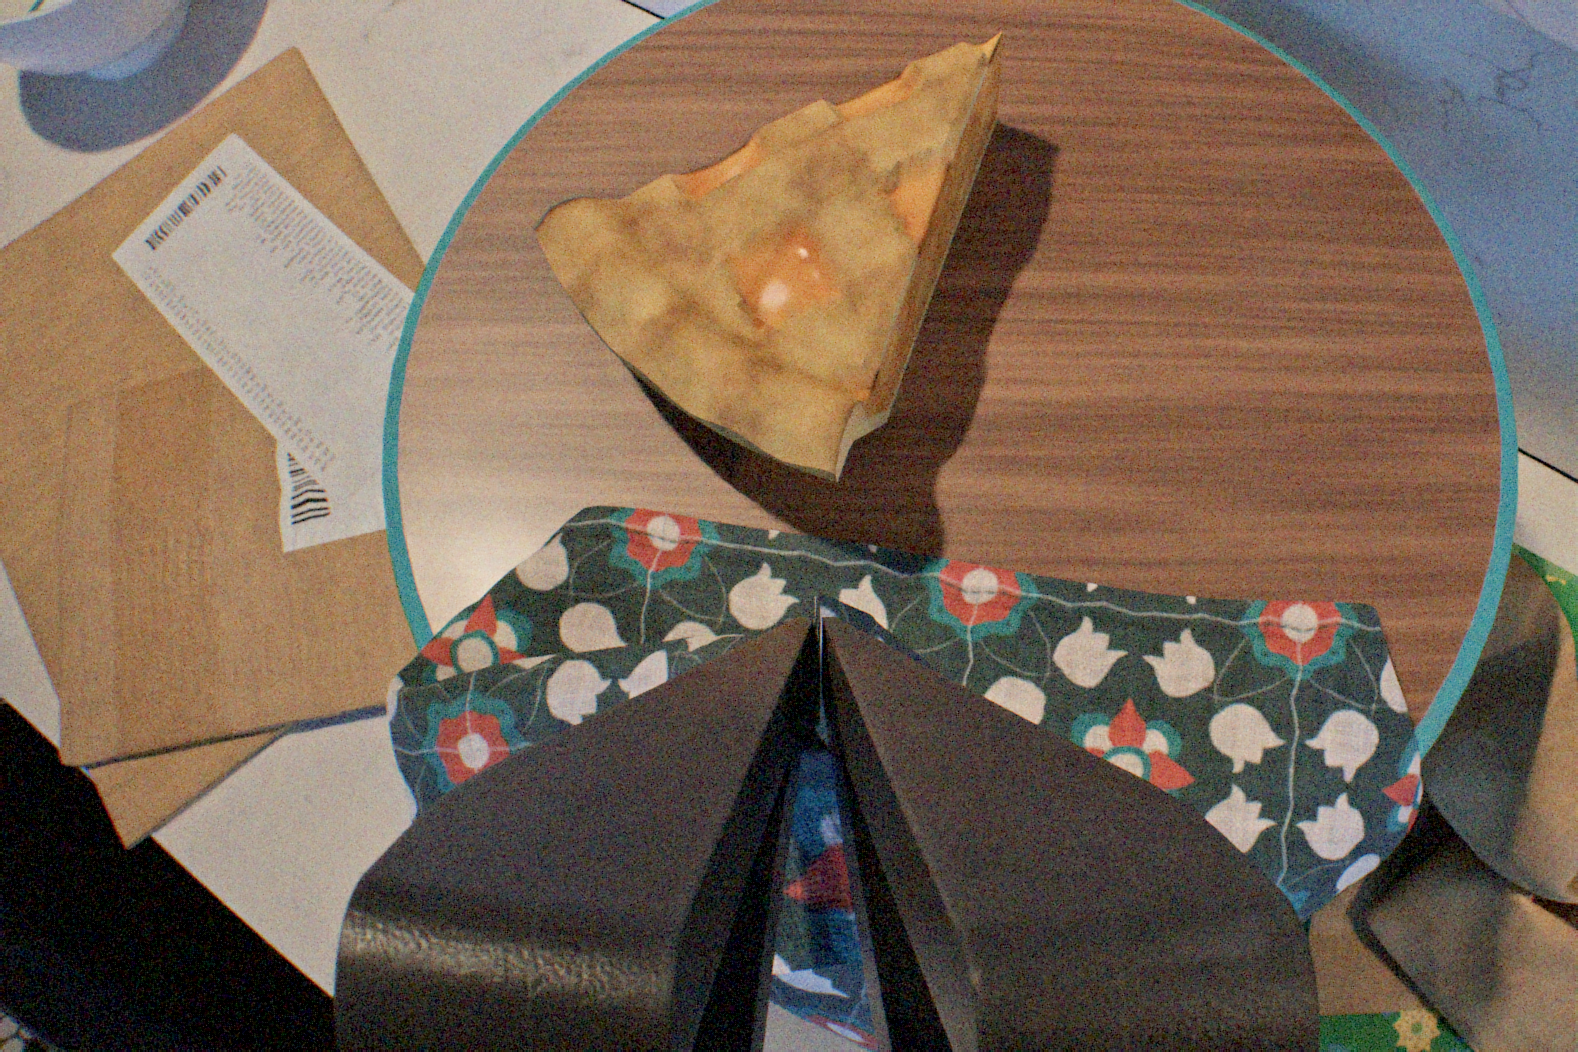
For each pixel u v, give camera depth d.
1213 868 0.078
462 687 0.240
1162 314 0.315
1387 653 0.273
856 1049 0.373
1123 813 0.087
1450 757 0.371
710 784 0.088
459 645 0.255
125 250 0.466
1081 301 0.315
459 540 0.274
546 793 0.081
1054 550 0.287
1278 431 0.304
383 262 0.475
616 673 0.239
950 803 0.088
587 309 0.263
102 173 0.486
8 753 0.510
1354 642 0.270
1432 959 0.383
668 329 0.257
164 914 0.489
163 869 0.519
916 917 0.083
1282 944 0.071
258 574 0.410
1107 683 0.274
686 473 0.287
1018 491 0.292
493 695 0.240
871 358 0.269
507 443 0.286
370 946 0.061
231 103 0.503
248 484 0.423
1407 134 0.386
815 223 0.278
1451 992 0.380
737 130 0.329
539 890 0.067
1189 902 0.073
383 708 0.403
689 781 0.088
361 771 0.393
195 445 0.427
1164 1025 0.067
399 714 0.241
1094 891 0.075
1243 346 0.314
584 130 0.325
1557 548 0.470
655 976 0.063
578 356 0.297
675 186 0.279
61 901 0.448
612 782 0.085
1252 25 0.382
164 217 0.475
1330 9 0.362
